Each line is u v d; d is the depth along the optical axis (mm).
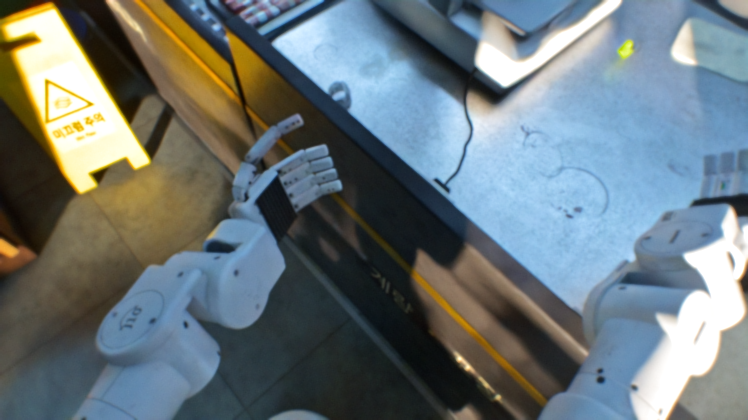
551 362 670
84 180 1758
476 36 863
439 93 921
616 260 754
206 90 1271
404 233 802
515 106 907
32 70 1464
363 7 1040
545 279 737
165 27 1190
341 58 964
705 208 509
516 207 799
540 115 897
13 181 1811
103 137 1700
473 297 742
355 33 1000
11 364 1484
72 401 1434
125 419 397
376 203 818
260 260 520
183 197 1785
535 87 931
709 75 953
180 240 1698
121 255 1668
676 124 890
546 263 750
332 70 947
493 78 886
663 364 408
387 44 985
